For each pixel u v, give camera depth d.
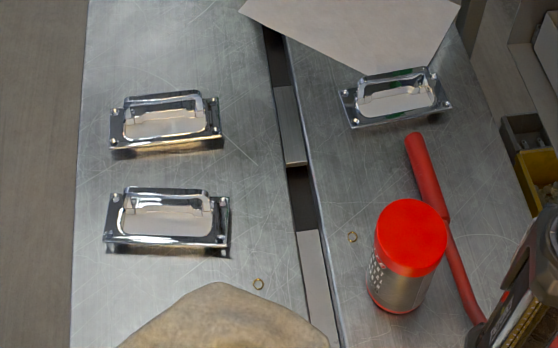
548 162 1.425
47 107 1.873
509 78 1.976
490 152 0.829
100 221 0.760
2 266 1.575
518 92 1.943
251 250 0.742
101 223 0.758
